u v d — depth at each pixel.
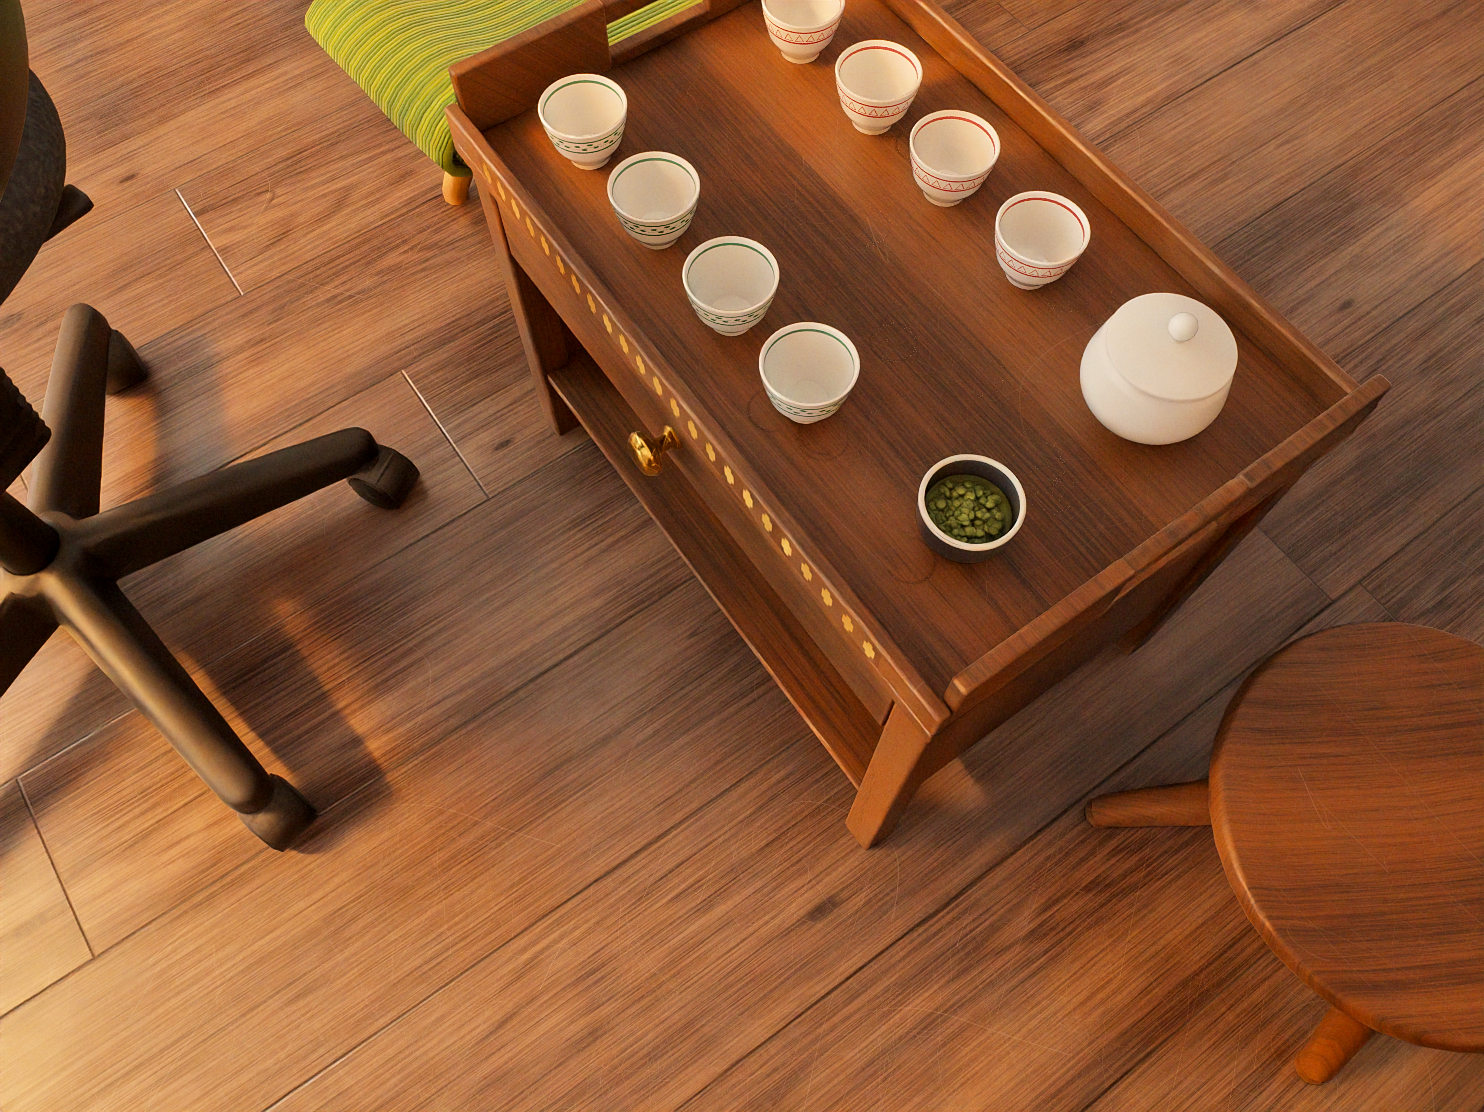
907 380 0.738
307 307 1.241
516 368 1.208
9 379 0.608
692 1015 0.937
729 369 0.741
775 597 0.975
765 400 0.731
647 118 0.835
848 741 0.921
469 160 0.820
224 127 1.354
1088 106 1.371
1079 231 0.745
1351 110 1.371
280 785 0.964
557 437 1.172
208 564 1.110
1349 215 1.301
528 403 1.189
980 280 0.773
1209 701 1.053
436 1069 0.919
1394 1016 0.687
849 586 0.646
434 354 1.215
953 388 0.736
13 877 0.982
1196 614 1.090
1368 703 0.777
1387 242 1.284
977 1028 0.933
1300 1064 0.909
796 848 0.995
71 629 0.974
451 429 1.176
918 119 0.835
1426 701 0.778
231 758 0.935
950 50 0.849
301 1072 0.918
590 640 1.077
